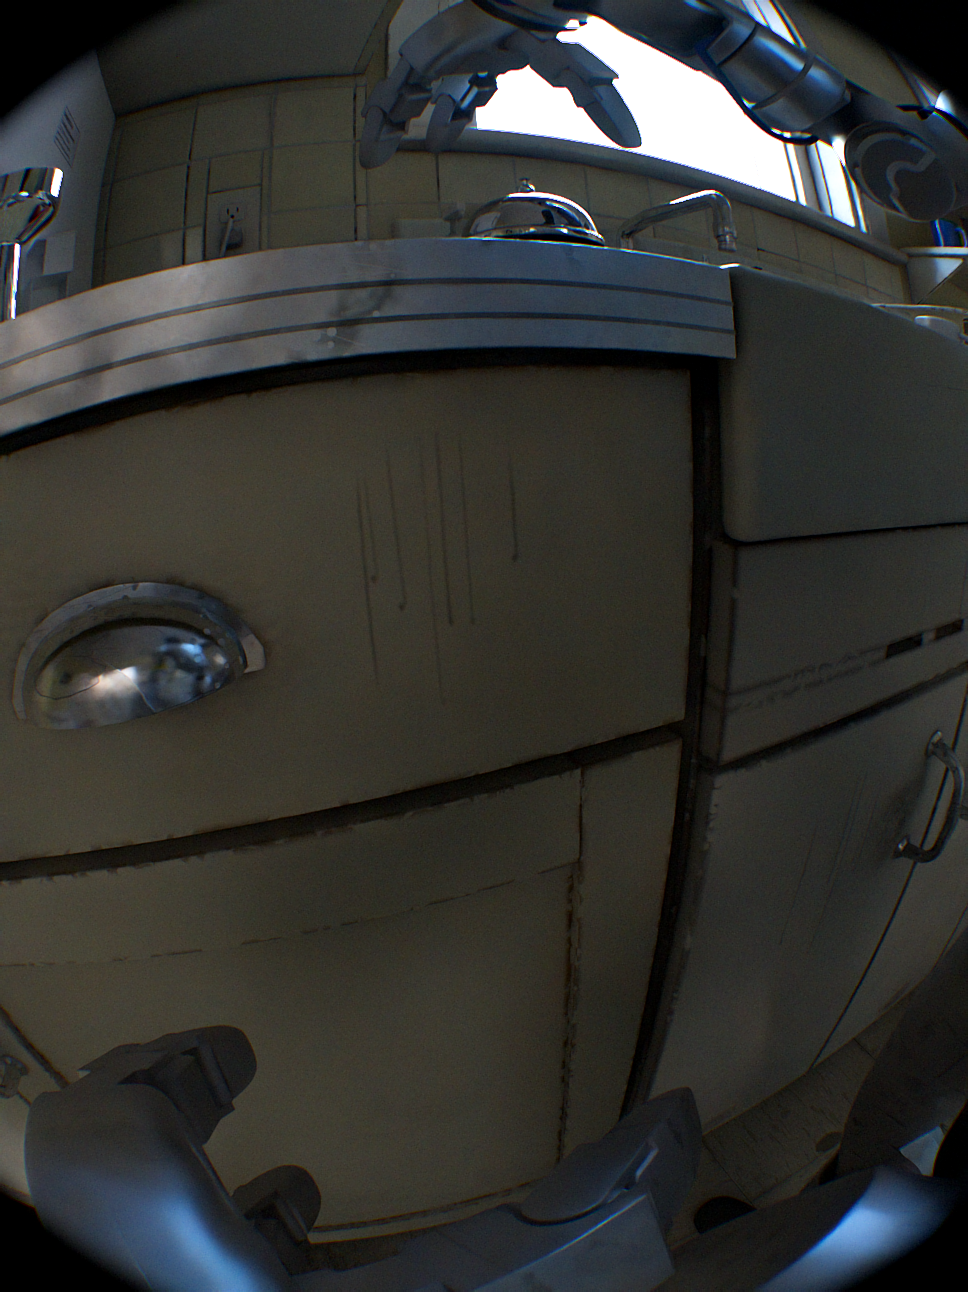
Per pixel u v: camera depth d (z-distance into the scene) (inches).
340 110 22.19
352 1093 12.82
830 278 35.49
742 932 14.45
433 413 8.15
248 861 9.39
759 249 33.00
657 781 11.83
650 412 9.22
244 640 8.19
